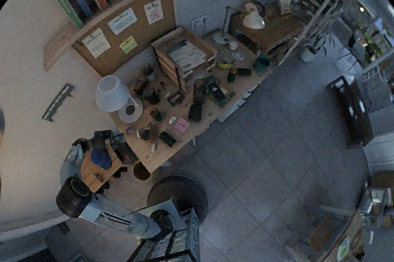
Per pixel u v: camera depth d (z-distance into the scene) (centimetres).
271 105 173.3
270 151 164.9
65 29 27.9
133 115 91.3
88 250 140.7
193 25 85.4
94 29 42.1
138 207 154.3
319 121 171.9
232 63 97.1
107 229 148.3
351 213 89.1
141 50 76.9
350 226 78.5
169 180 131.9
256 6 76.5
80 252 138.2
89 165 116.1
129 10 46.2
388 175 96.7
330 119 173.1
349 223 80.7
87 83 66.1
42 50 27.4
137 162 138.2
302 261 100.1
